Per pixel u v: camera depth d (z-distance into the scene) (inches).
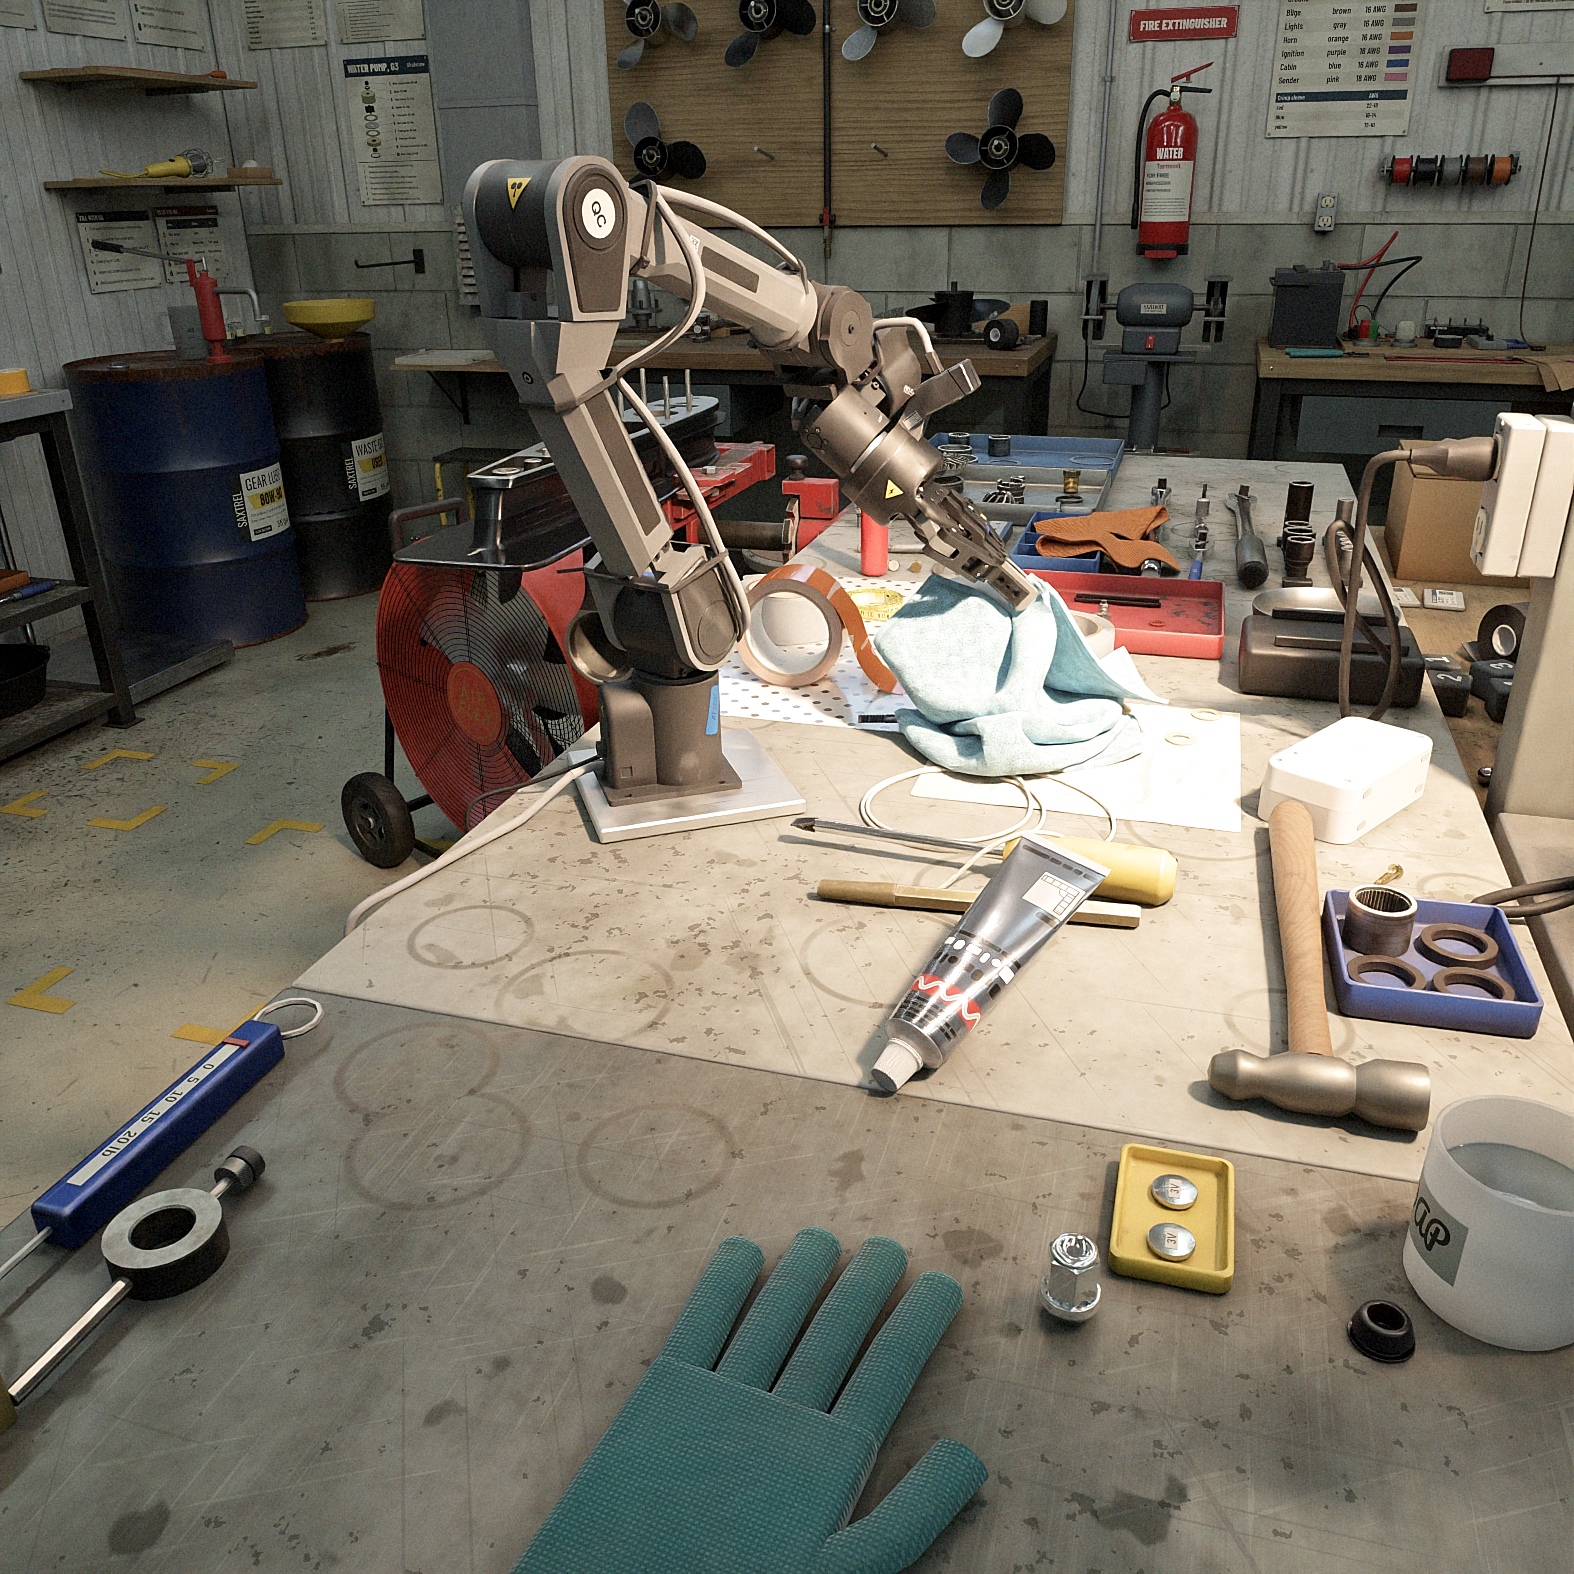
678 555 35.21
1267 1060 25.16
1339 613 47.37
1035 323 157.63
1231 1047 27.15
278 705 147.72
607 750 37.80
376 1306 21.13
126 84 155.39
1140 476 80.97
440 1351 20.28
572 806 38.41
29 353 157.32
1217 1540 17.20
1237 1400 19.21
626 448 32.92
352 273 187.81
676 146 163.46
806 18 153.52
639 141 163.37
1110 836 35.81
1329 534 37.56
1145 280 157.91
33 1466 18.46
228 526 161.24
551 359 30.37
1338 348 143.80
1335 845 35.37
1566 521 34.11
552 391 30.97
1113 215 156.05
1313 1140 24.45
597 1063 27.01
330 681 154.81
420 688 103.49
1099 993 29.06
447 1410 19.28
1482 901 31.92
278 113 181.59
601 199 29.39
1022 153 153.16
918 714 42.20
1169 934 31.31
